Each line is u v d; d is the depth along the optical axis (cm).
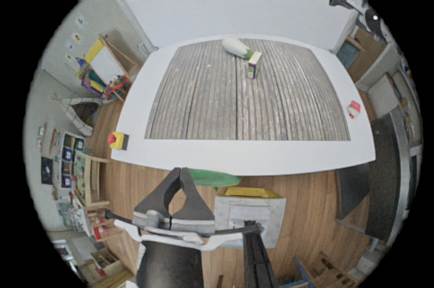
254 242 26.9
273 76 36.3
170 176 13.2
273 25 38.7
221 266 71.7
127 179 110.0
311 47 41.1
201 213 9.4
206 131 33.6
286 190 88.6
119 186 109.0
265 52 40.6
